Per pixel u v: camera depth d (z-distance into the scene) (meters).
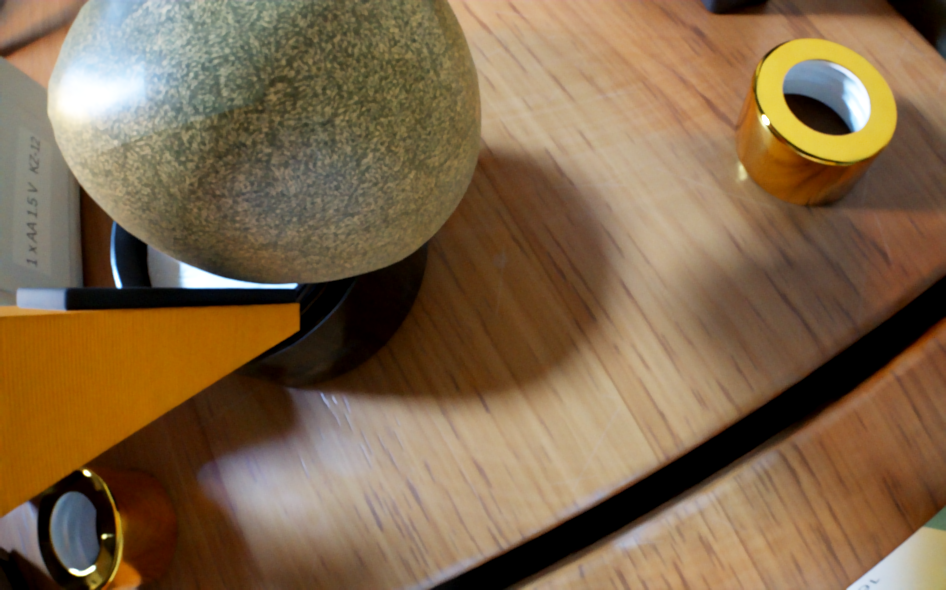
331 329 0.109
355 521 0.124
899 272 0.112
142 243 0.121
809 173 0.107
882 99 0.102
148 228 0.051
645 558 0.109
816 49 0.108
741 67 0.133
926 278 0.110
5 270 0.125
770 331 0.116
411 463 0.125
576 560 0.115
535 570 0.130
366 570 0.121
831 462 0.106
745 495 0.108
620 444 0.117
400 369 0.132
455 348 0.130
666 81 0.136
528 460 0.120
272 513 0.129
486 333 0.129
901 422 0.104
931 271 0.110
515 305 0.130
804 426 0.111
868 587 0.091
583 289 0.127
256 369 0.111
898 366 0.108
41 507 0.120
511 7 0.153
